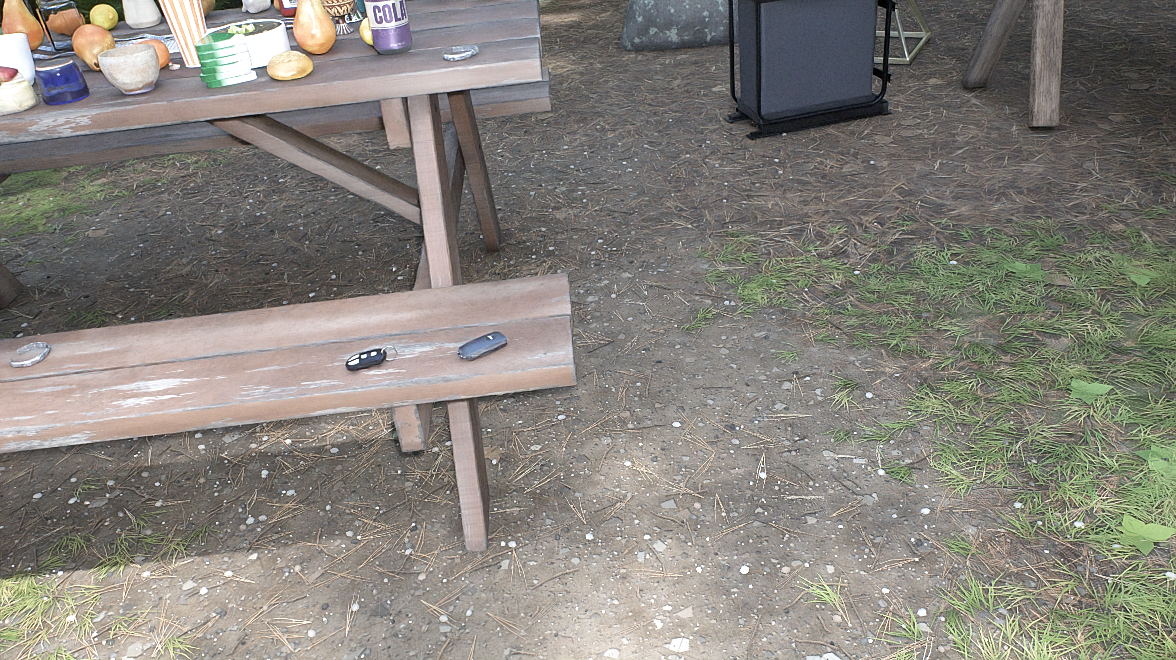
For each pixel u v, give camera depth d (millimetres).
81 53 1708
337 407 1322
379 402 1322
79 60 1808
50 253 2943
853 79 3193
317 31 1620
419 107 1561
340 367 1362
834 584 1479
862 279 2298
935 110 3250
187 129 2455
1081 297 2127
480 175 2372
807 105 3198
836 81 3181
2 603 1625
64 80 1523
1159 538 1492
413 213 1959
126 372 1411
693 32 4205
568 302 1461
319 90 1496
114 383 1387
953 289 2213
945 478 1661
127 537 1745
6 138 1503
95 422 1309
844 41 3117
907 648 1364
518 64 1496
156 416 1310
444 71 1494
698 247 2533
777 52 3077
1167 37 3691
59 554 1721
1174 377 1845
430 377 1316
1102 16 4025
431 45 1632
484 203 2461
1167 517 1529
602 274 2454
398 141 1563
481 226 2538
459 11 1847
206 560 1668
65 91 1529
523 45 1568
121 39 1921
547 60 4308
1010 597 1423
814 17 3049
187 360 1433
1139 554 1471
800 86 3157
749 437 1816
